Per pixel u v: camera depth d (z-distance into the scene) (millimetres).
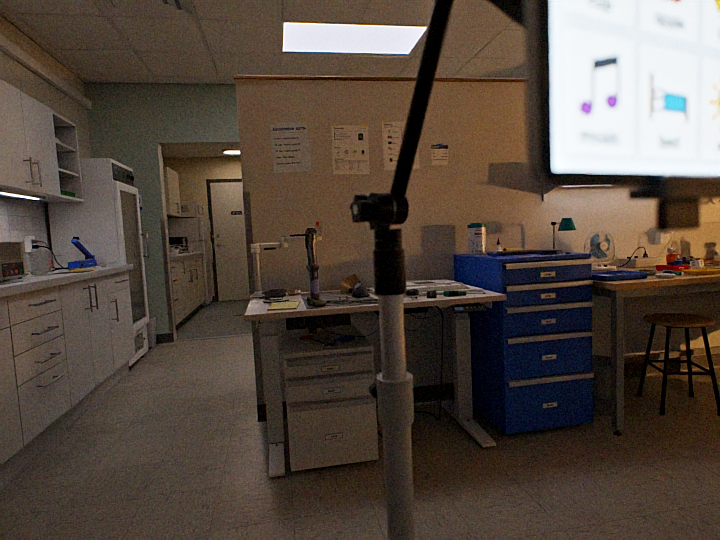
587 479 1869
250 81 2493
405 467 598
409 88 2654
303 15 3377
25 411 2125
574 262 2229
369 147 2636
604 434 2258
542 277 2232
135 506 1836
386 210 564
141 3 3102
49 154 3055
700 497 1711
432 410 2667
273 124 2530
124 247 3749
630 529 1553
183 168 7714
